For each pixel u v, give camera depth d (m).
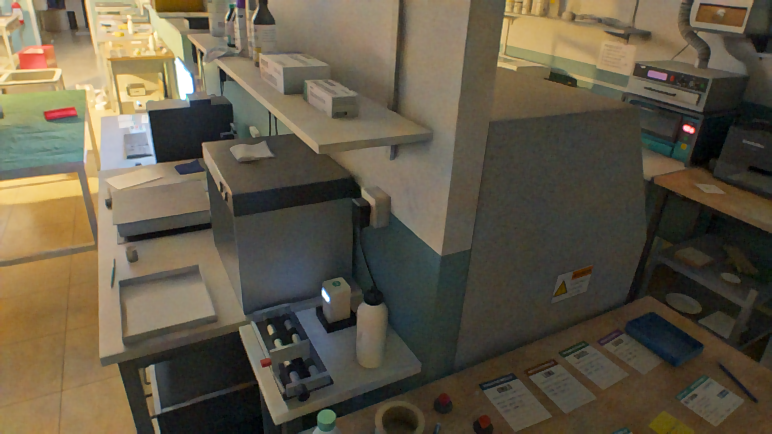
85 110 3.490
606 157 1.187
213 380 1.574
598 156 1.170
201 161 2.301
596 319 1.408
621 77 3.502
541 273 1.260
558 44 3.955
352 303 1.384
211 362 1.663
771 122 2.699
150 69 5.041
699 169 2.725
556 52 3.988
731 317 2.736
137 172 2.135
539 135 1.040
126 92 5.370
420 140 0.937
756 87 2.735
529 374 1.195
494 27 0.849
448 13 0.862
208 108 2.317
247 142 1.493
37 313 2.589
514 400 1.118
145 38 5.885
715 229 2.973
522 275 1.223
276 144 1.490
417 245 1.111
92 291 2.795
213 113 2.339
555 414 1.087
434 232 1.035
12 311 2.588
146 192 1.791
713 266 2.619
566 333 1.345
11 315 2.558
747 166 2.434
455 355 1.229
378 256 1.312
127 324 1.242
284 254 1.288
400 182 1.130
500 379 1.175
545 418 1.074
